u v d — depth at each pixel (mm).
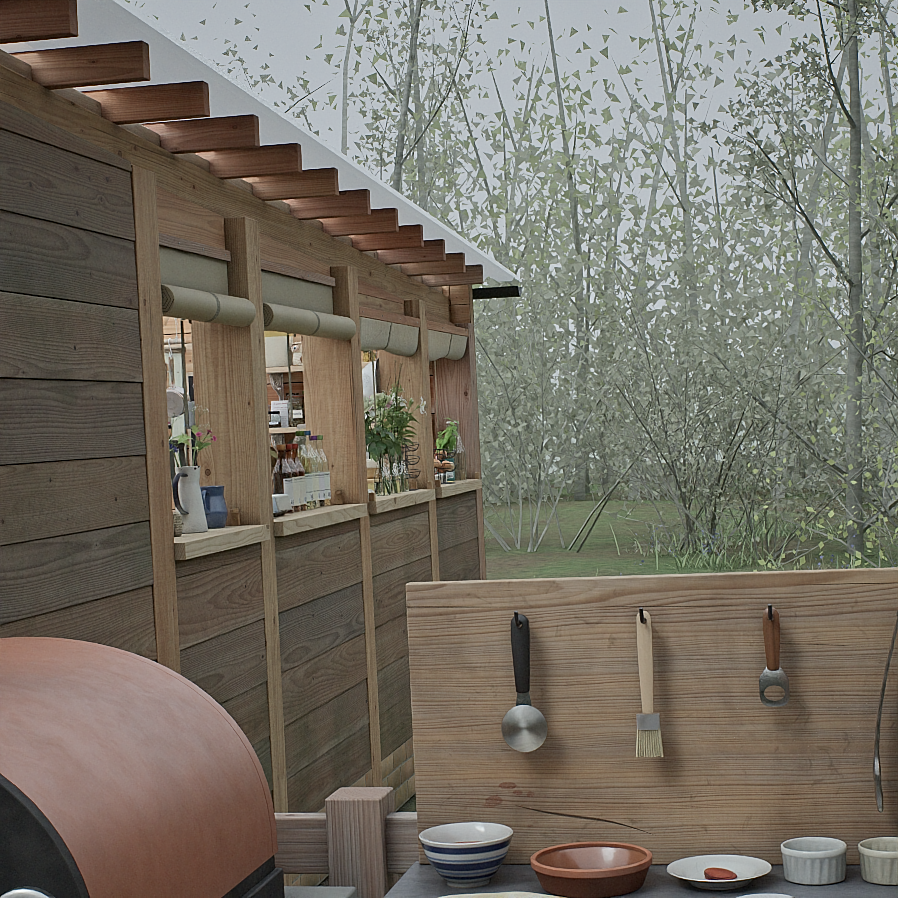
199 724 2620
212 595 5321
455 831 2661
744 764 2620
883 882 2477
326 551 6536
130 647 4682
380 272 7957
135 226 4846
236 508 5783
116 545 4624
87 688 2502
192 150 5420
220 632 5365
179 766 2465
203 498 5626
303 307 6590
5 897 2055
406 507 7785
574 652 2667
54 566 4249
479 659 2695
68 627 4315
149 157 5261
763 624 2580
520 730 2651
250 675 5621
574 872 2471
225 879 2490
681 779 2639
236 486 5794
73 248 4448
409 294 8497
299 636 6164
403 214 7320
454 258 8439
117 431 4666
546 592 2673
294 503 6512
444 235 7921
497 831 2642
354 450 7005
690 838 2638
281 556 6002
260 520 5784
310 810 6185
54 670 2540
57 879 2056
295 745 6061
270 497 5897
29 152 4227
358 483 7006
